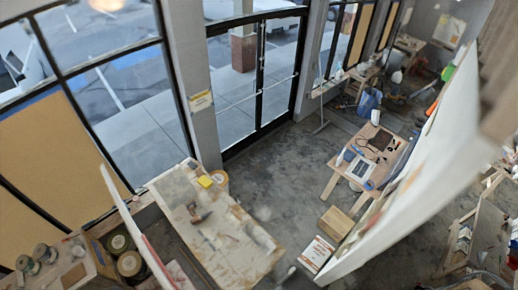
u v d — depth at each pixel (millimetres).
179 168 2124
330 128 4209
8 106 1060
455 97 1292
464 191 3168
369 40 4851
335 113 4555
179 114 2368
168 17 1534
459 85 1376
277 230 2781
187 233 1867
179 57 1792
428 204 789
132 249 2289
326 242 2619
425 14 5948
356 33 4385
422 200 804
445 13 5423
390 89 5463
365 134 3003
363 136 2972
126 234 2276
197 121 2392
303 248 2613
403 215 920
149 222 2721
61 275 1452
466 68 1419
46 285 1350
